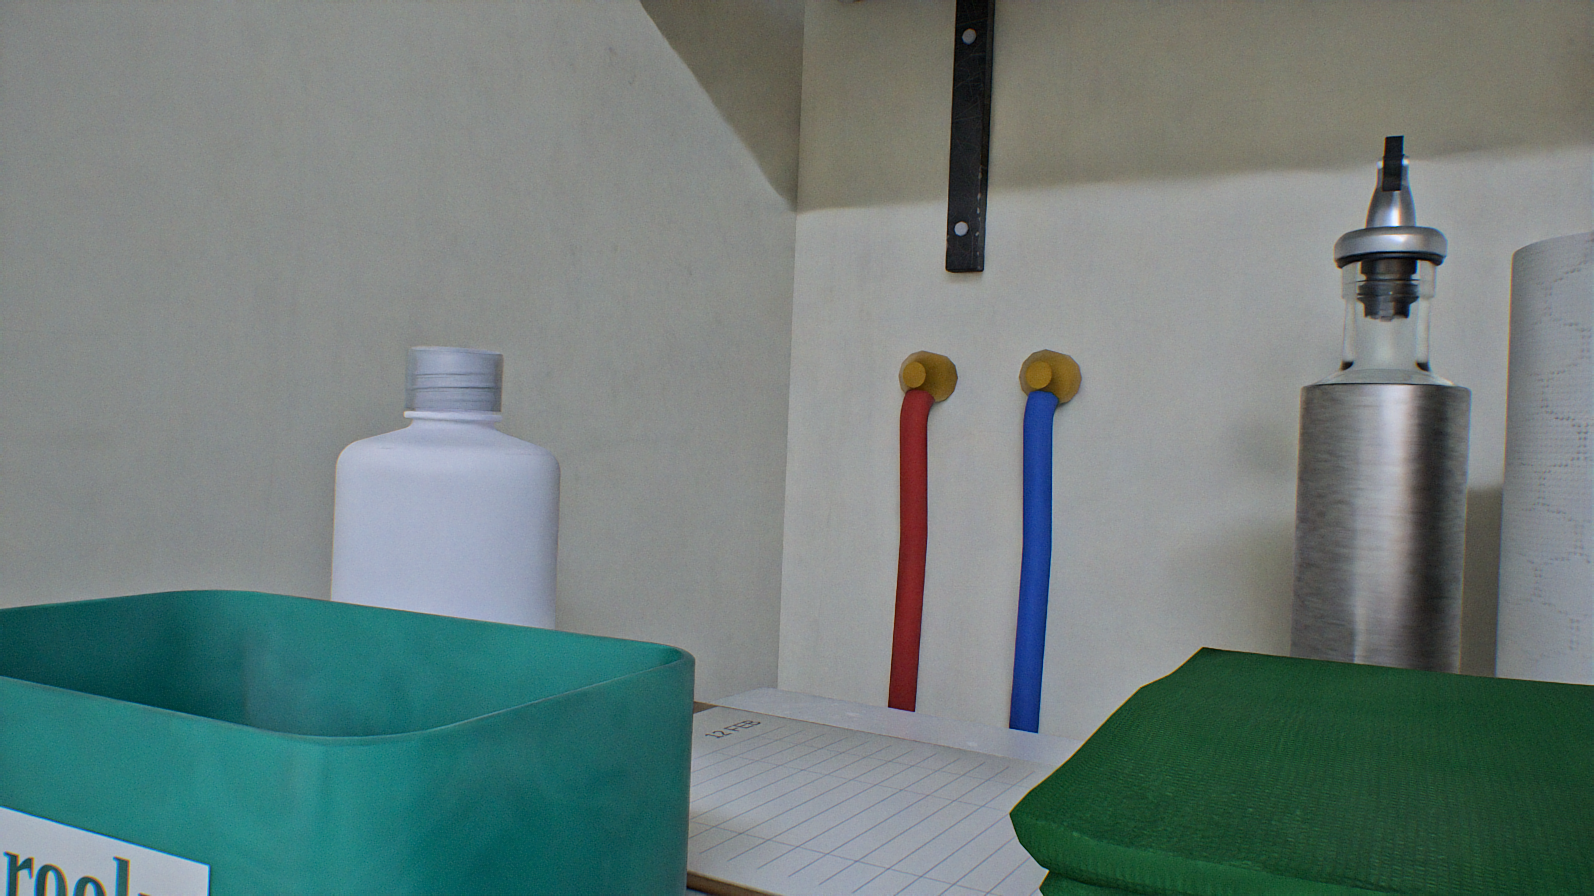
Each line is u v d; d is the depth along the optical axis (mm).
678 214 690
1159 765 186
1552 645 367
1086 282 692
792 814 472
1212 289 654
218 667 372
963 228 718
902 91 759
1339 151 621
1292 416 631
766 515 782
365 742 200
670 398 690
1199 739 200
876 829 458
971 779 533
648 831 270
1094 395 688
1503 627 395
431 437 374
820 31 793
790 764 546
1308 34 630
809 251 794
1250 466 642
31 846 228
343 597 371
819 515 786
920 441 711
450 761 210
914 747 587
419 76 527
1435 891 141
